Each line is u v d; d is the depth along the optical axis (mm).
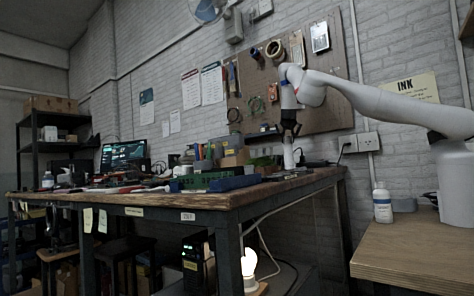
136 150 2056
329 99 1122
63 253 1329
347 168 1094
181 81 1846
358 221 1066
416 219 724
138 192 571
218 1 1333
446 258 454
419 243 538
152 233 2106
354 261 477
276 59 1272
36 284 1637
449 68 874
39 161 3101
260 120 1365
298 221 1245
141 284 1722
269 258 908
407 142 953
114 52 2532
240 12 1463
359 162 1063
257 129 1378
